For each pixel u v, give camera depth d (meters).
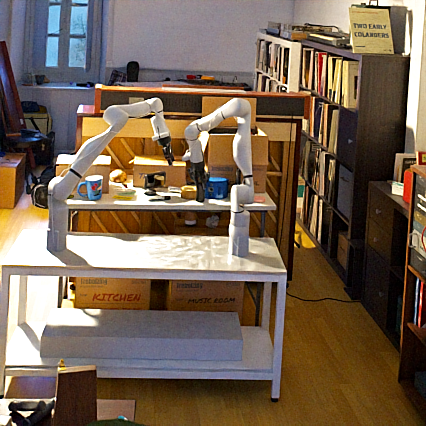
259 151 3.827
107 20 7.495
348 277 4.417
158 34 7.553
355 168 4.393
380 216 3.966
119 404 2.220
